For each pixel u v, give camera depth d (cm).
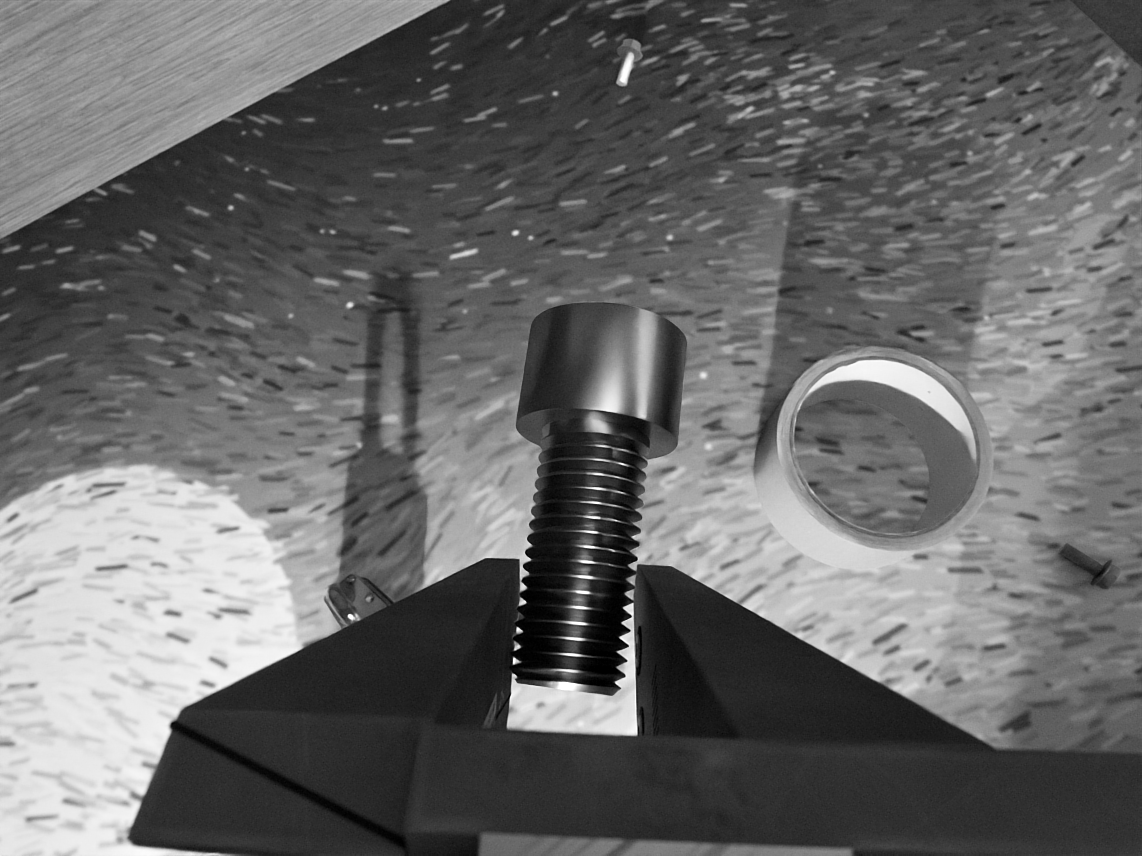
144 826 5.4
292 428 50.8
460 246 54.4
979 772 5.3
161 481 49.9
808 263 53.7
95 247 54.8
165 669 46.5
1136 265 53.3
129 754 45.2
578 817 5.0
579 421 14.2
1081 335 51.9
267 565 48.2
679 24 59.6
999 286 53.0
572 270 53.7
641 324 14.3
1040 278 53.1
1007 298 52.7
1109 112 56.9
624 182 55.7
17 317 53.3
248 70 55.6
